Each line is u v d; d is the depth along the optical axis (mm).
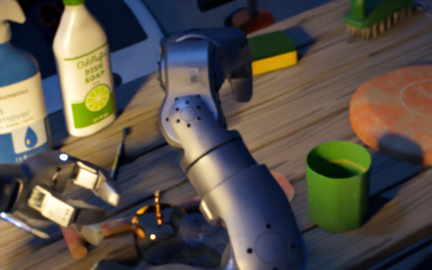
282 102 1720
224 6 3684
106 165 1610
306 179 1452
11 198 1329
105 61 1635
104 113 1672
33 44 3234
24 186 1306
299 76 1779
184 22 3609
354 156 1472
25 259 1448
